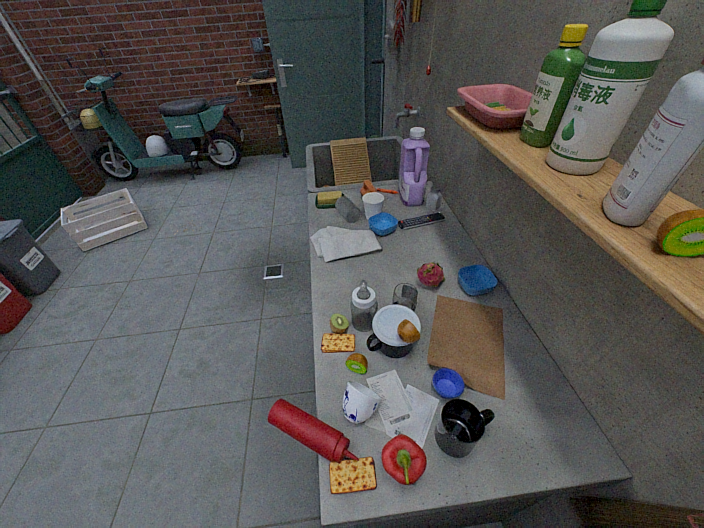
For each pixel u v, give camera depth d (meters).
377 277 0.996
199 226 2.690
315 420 0.634
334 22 2.593
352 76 2.877
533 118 0.580
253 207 2.877
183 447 1.381
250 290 2.082
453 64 1.103
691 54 0.417
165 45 2.956
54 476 1.324
